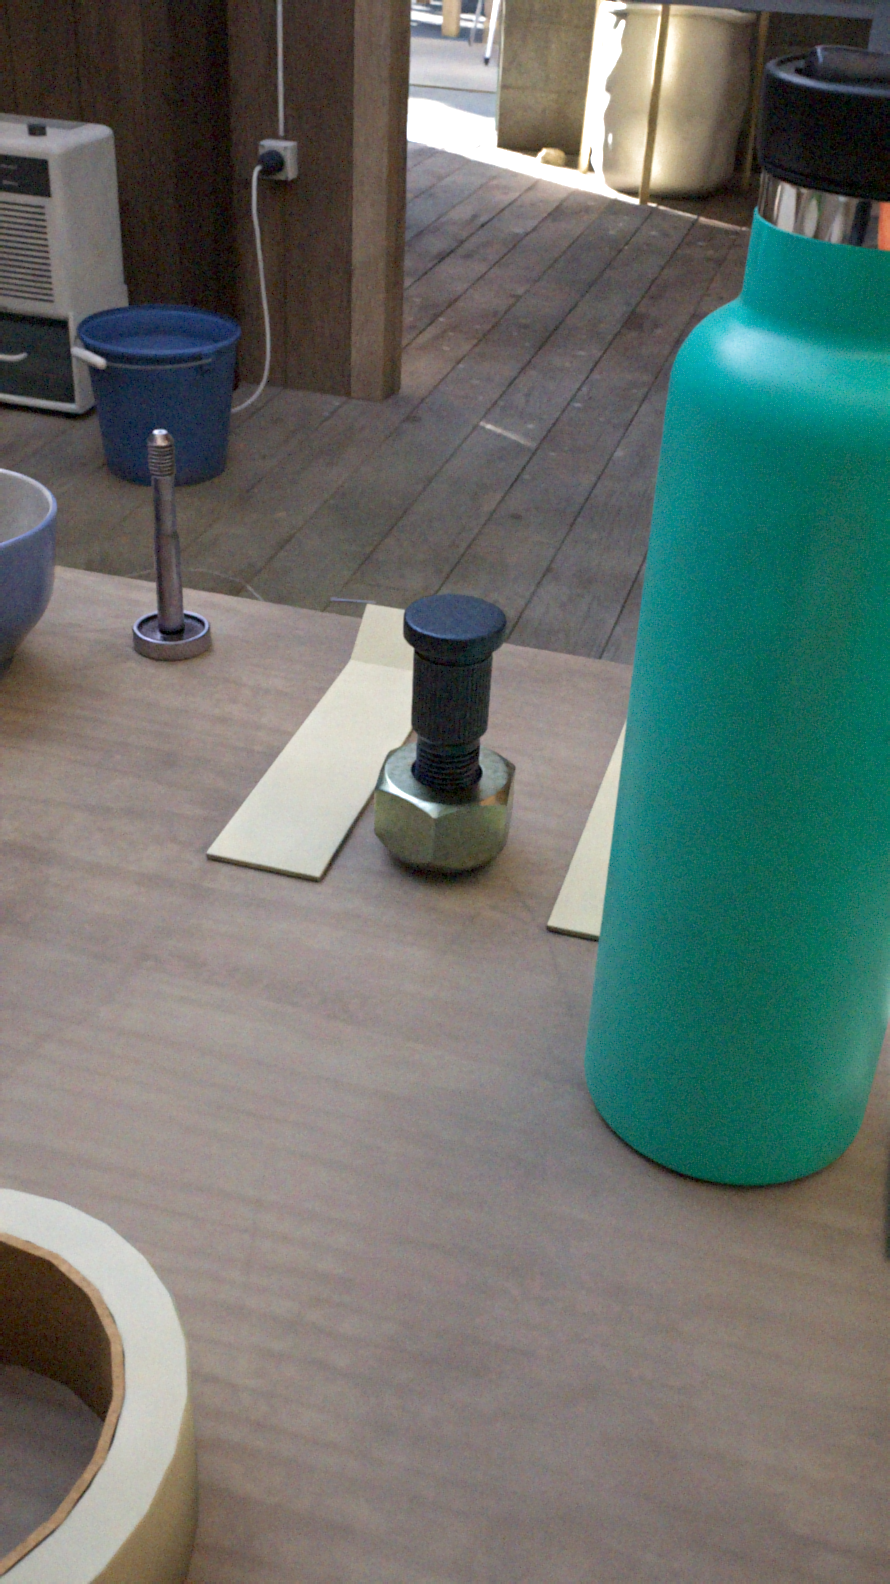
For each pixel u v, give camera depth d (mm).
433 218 4572
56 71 3013
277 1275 350
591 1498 308
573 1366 333
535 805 519
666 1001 356
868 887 331
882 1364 338
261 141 2970
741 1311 347
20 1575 251
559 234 4477
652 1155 380
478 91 6551
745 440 285
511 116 5465
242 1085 400
